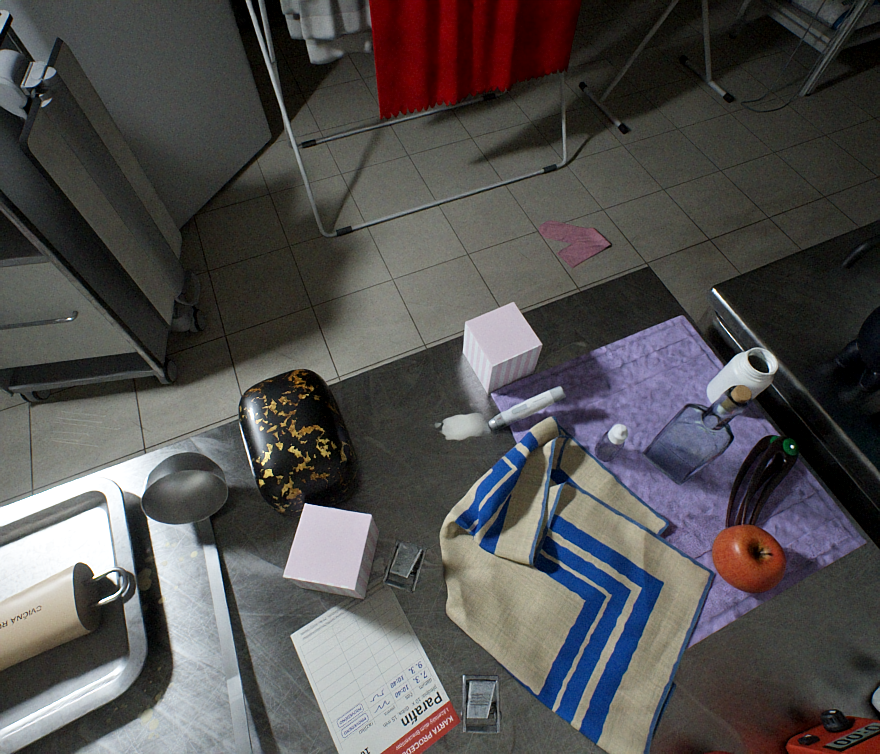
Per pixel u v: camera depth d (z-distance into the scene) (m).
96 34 1.399
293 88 2.411
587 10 2.833
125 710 0.471
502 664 0.485
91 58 1.409
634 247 1.957
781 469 0.585
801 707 0.485
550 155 2.213
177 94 1.690
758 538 0.504
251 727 0.467
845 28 2.216
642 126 2.330
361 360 1.680
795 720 0.480
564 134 2.098
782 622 0.521
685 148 2.260
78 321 1.279
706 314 0.771
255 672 0.488
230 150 1.995
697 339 0.686
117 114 1.531
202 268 1.856
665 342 0.683
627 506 0.570
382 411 0.627
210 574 0.524
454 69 1.605
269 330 1.729
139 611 0.494
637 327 0.699
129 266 1.217
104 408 1.573
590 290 0.729
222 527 0.554
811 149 2.276
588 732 0.459
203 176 1.920
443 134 2.267
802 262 0.749
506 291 1.836
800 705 0.486
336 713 0.472
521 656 0.490
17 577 0.522
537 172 2.131
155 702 0.475
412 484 0.583
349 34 1.589
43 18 1.278
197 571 0.531
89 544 0.539
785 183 2.160
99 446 1.511
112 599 0.492
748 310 0.703
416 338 1.727
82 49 1.381
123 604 0.497
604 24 2.764
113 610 0.509
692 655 0.504
